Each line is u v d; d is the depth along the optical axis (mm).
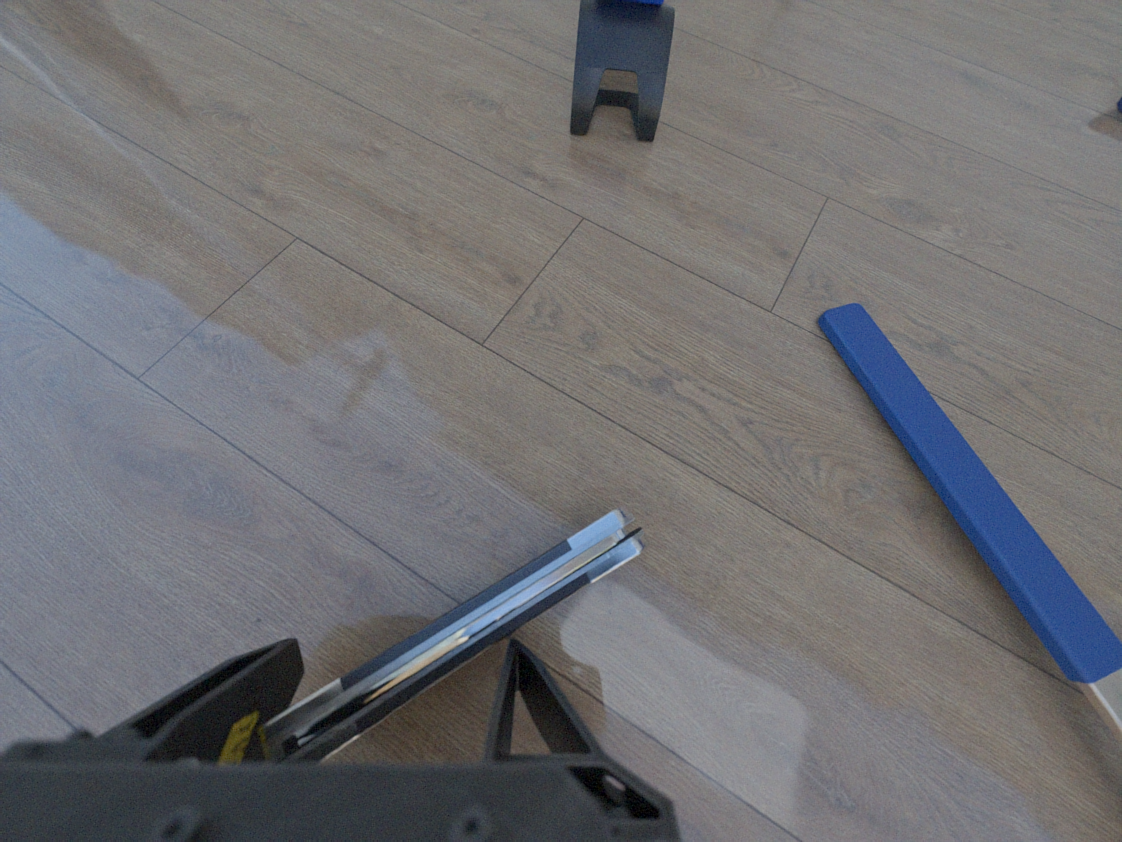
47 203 195
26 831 51
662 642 143
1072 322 203
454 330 183
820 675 142
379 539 150
